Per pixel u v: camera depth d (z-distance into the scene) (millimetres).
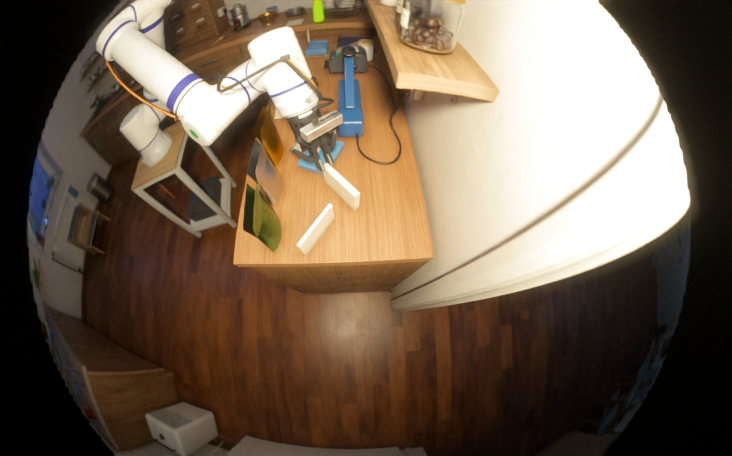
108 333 1004
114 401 351
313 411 1037
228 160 1650
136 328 1094
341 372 1140
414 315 1270
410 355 1182
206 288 1277
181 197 1522
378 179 653
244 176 1590
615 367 910
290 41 317
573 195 160
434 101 513
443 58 276
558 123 161
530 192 234
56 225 616
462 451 892
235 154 1672
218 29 1011
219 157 1664
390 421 1021
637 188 68
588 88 99
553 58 128
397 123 743
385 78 853
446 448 917
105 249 1305
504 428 932
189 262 1333
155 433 467
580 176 146
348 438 970
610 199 102
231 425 935
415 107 675
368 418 1030
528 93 195
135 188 723
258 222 455
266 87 383
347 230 595
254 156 501
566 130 152
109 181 1620
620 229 94
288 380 1105
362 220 606
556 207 189
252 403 1024
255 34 948
